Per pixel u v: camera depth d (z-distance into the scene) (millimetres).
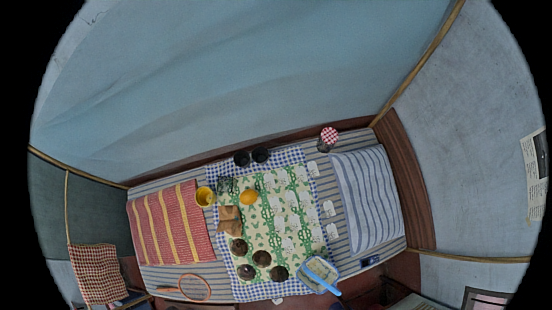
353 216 729
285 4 256
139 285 999
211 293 676
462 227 397
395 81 626
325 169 882
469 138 344
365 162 792
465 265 325
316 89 619
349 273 725
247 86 514
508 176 162
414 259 745
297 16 296
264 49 385
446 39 268
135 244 711
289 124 849
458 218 428
